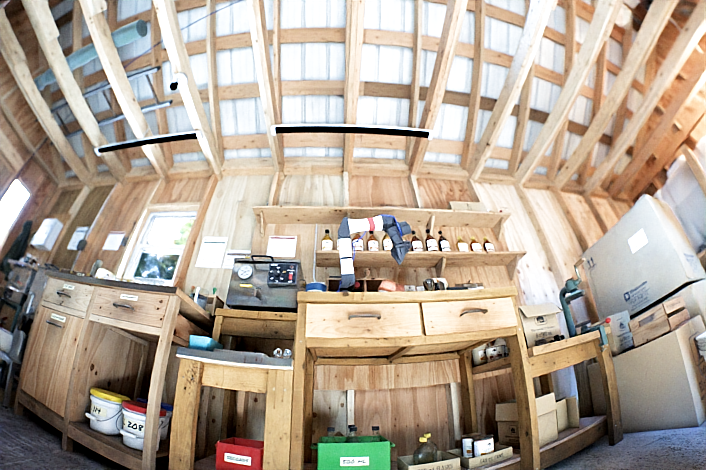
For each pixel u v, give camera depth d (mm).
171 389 1350
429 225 1888
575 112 2113
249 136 2397
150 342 1513
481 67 1890
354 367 1399
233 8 1793
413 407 1339
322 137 2410
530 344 1009
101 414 737
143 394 1304
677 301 550
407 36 1913
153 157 2093
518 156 2289
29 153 1813
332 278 1372
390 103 2272
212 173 2309
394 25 1896
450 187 2365
